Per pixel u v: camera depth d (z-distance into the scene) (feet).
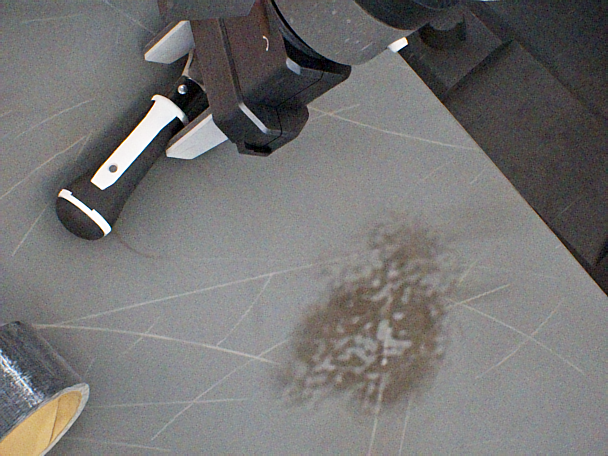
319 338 2.998
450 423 2.948
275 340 2.996
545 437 2.939
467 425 2.946
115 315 3.011
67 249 3.051
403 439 2.938
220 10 2.557
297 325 3.005
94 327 3.003
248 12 2.588
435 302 3.020
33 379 2.682
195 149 3.056
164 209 3.076
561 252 3.051
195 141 3.018
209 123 2.953
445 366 2.981
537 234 3.062
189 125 2.992
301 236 3.060
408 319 3.007
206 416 2.951
